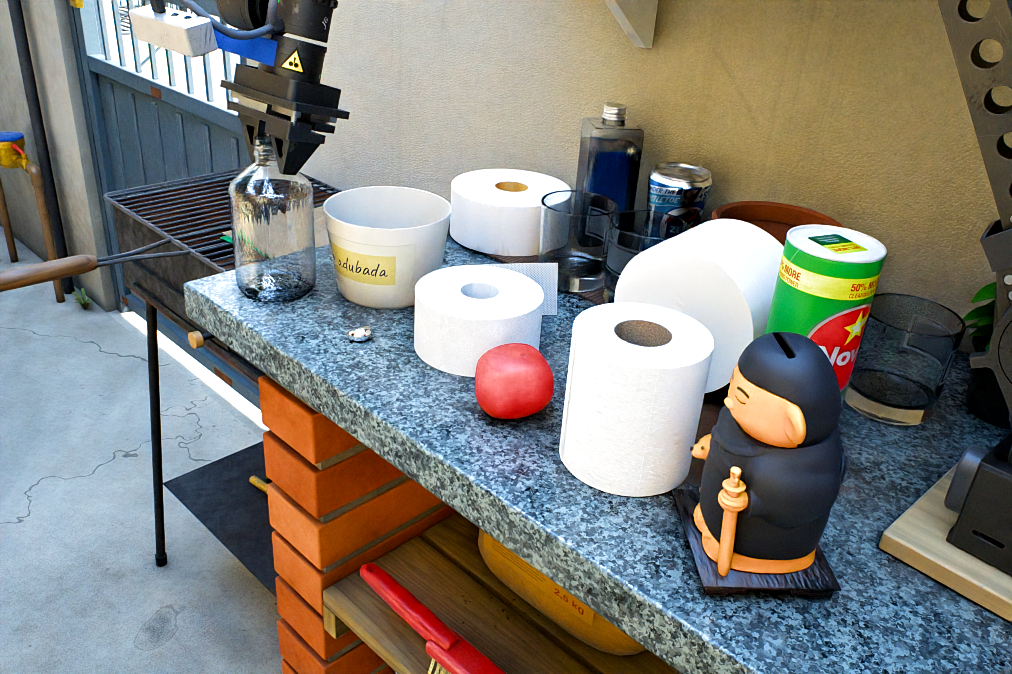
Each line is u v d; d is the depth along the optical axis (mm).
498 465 635
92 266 1111
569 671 917
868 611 526
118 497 1872
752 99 936
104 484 1908
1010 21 467
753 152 954
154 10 698
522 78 1162
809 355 483
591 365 581
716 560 537
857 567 561
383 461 996
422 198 906
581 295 906
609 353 575
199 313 868
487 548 1014
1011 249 490
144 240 1313
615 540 569
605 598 550
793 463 488
